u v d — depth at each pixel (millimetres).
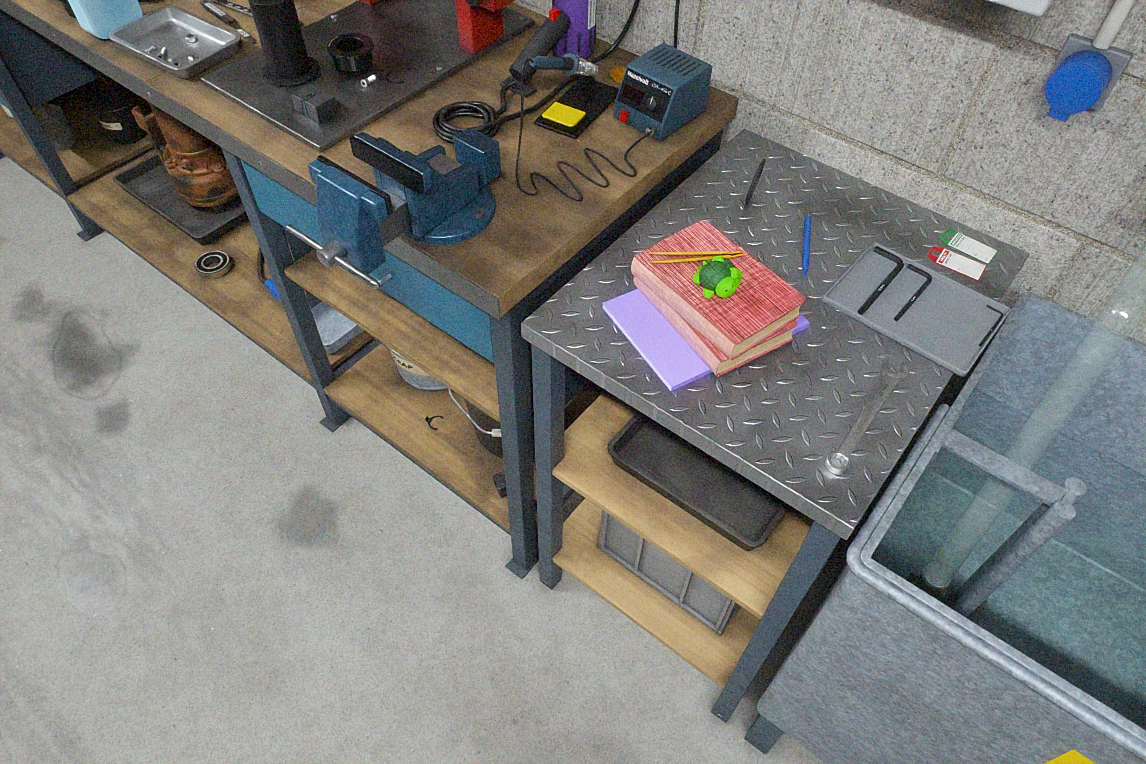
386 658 1643
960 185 1199
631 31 1400
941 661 949
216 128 1261
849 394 1014
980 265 1166
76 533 1804
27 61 2070
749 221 1218
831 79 1220
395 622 1691
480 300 1068
